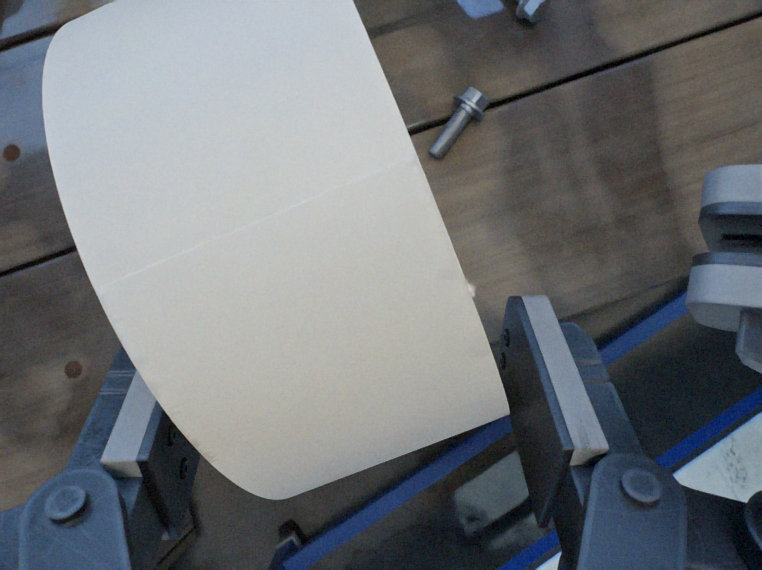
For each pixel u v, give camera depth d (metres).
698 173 0.421
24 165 0.425
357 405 0.090
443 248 0.079
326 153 0.077
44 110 0.085
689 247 0.415
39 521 0.073
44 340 0.411
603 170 0.421
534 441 0.098
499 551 1.119
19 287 0.415
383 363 0.086
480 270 0.414
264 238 0.078
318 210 0.077
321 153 0.077
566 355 0.098
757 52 0.430
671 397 1.148
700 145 0.423
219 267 0.079
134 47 0.086
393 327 0.083
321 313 0.081
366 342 0.083
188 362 0.082
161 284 0.079
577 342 0.106
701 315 0.082
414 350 0.085
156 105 0.081
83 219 0.080
